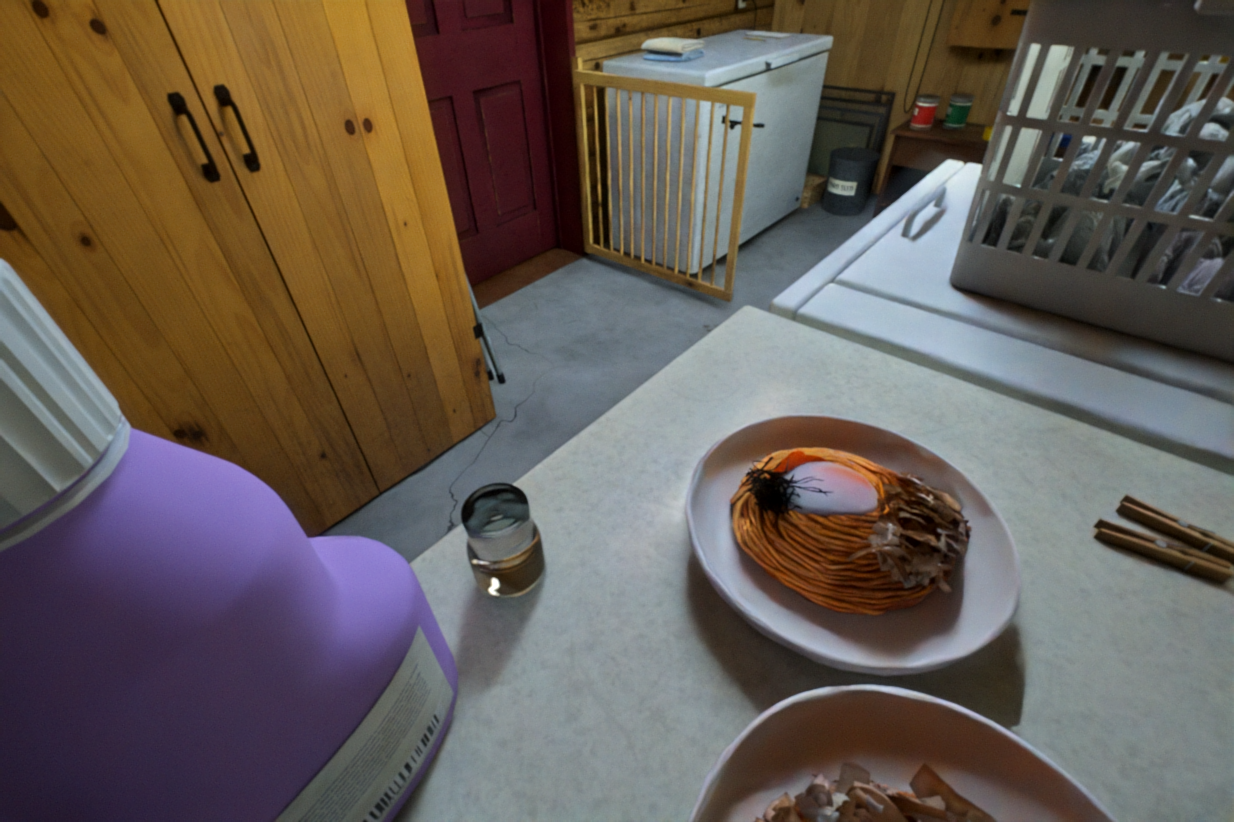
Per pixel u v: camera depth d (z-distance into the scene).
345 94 1.147
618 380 2.063
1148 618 0.353
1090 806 0.249
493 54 2.233
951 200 0.886
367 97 1.181
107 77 0.880
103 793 0.155
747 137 1.955
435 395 1.660
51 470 0.132
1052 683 0.325
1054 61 0.690
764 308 2.426
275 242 1.160
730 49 2.455
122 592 0.145
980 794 0.272
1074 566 0.383
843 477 0.360
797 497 0.360
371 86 1.179
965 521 0.387
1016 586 0.329
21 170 0.851
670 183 2.420
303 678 0.198
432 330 1.555
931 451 0.416
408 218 1.364
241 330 1.180
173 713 0.158
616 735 0.311
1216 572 0.368
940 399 0.522
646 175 2.482
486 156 2.416
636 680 0.333
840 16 3.077
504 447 1.808
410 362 1.543
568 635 0.356
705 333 2.288
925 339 0.598
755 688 0.328
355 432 1.499
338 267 1.282
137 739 0.153
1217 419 0.491
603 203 2.837
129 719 0.149
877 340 0.607
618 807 0.285
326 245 1.242
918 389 0.534
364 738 0.237
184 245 1.044
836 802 0.239
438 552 0.407
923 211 0.856
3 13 0.778
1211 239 0.501
